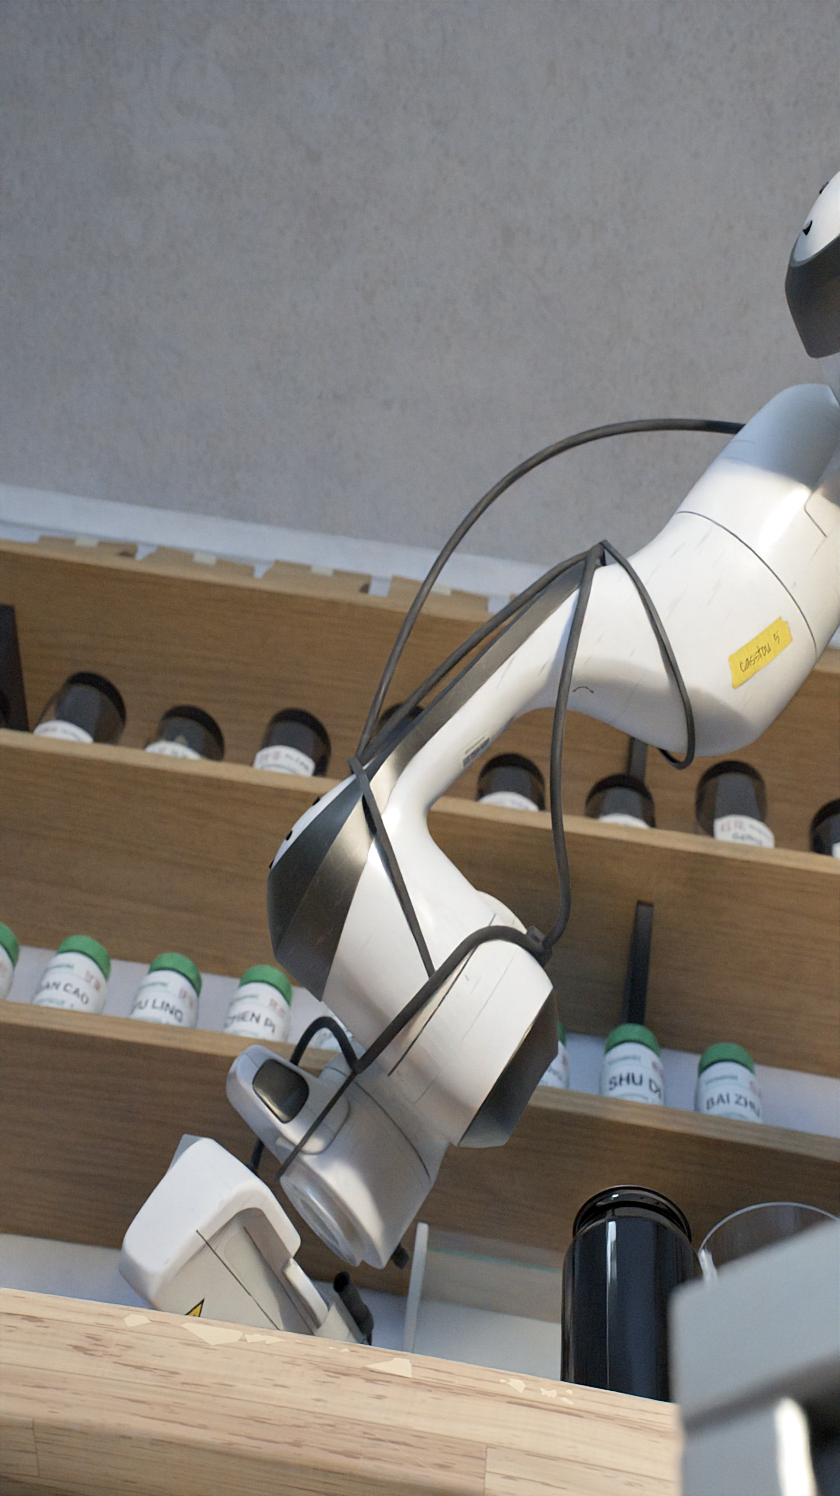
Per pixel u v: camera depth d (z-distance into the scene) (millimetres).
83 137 1845
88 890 1473
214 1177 738
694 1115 1130
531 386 1925
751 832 1454
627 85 1728
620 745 1655
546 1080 1196
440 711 765
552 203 1805
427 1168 811
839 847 1457
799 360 1863
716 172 1763
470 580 2057
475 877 1400
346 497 2043
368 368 1943
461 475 2002
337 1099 790
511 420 1953
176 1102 1176
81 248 1916
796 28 1678
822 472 770
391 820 750
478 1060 730
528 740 1668
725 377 1886
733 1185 1140
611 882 1381
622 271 1835
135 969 1511
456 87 1754
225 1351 509
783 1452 152
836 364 728
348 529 2068
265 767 1470
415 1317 914
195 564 1803
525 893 1402
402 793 756
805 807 1665
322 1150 787
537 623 772
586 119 1752
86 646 1683
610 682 768
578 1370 584
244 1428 490
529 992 746
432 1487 482
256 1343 512
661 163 1766
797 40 1684
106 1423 490
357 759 808
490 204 1815
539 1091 1136
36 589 1653
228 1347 510
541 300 1866
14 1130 1217
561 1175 1161
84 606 1656
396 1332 1240
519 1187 1175
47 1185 1247
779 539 761
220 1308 745
